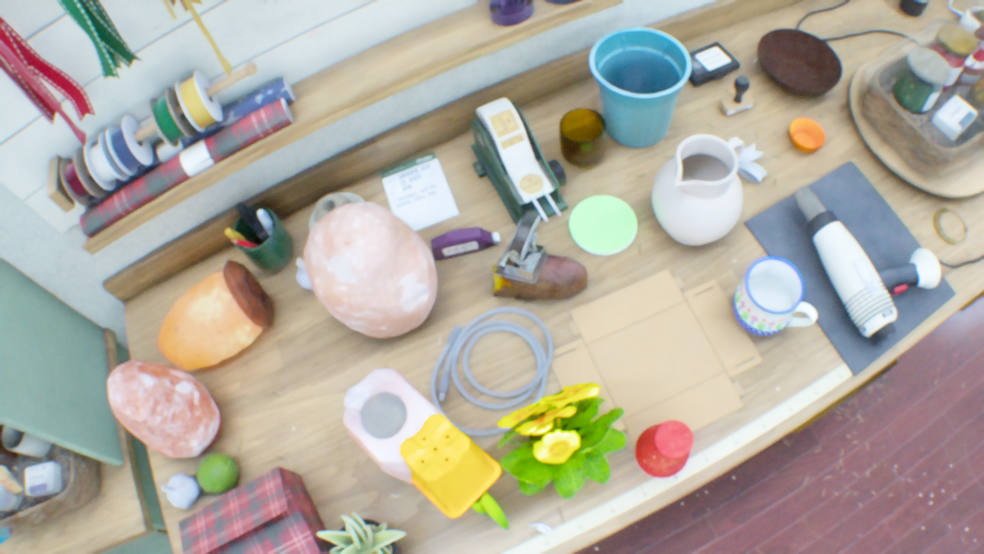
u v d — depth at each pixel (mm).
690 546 1567
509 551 811
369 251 790
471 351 948
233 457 922
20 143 699
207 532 780
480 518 837
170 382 830
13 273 874
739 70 1122
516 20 854
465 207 1063
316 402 945
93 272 1006
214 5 706
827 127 1039
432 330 972
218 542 762
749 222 973
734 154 842
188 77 777
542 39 1049
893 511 1493
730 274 943
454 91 1070
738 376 871
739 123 1066
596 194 1039
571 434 722
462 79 1053
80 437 896
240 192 1039
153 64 729
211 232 1054
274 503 785
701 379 876
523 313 957
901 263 899
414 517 849
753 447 823
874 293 815
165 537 1089
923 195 950
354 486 879
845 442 1613
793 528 1536
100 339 1110
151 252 1040
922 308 860
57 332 956
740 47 1149
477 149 1099
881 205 950
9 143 689
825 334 876
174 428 812
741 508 1589
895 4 1234
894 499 1507
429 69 840
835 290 899
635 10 1073
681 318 921
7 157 703
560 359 921
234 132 798
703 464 824
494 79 1086
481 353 945
